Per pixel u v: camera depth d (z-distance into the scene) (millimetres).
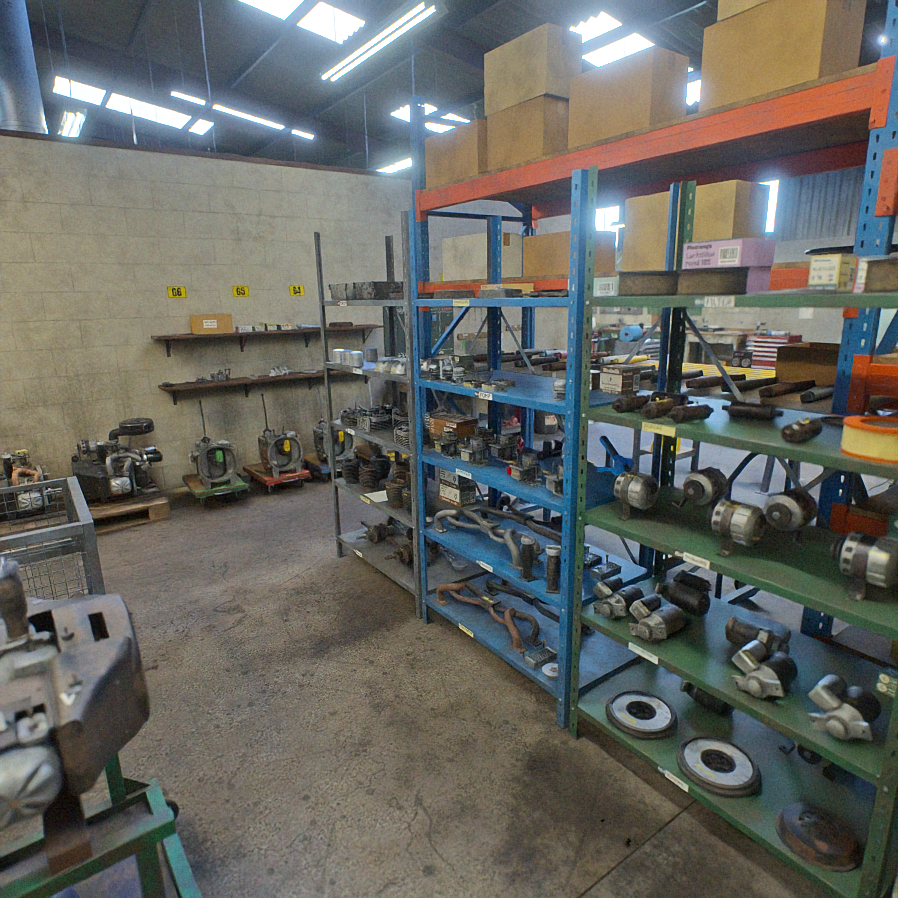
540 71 2808
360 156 15028
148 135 14597
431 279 6543
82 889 1577
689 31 8063
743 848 1807
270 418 5794
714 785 1831
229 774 2129
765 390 2316
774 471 5534
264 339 5615
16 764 1060
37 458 4755
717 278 1571
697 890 1683
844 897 1520
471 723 2358
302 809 1977
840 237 9321
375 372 3104
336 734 2314
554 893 1683
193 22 9255
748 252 1759
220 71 10965
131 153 4730
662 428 1737
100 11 9246
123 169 4720
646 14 7764
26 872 1628
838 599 1454
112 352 4916
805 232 9713
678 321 2187
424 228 3791
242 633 3028
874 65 1762
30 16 9692
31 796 1065
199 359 5316
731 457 6025
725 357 11156
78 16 9503
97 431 4962
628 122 2469
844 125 2351
